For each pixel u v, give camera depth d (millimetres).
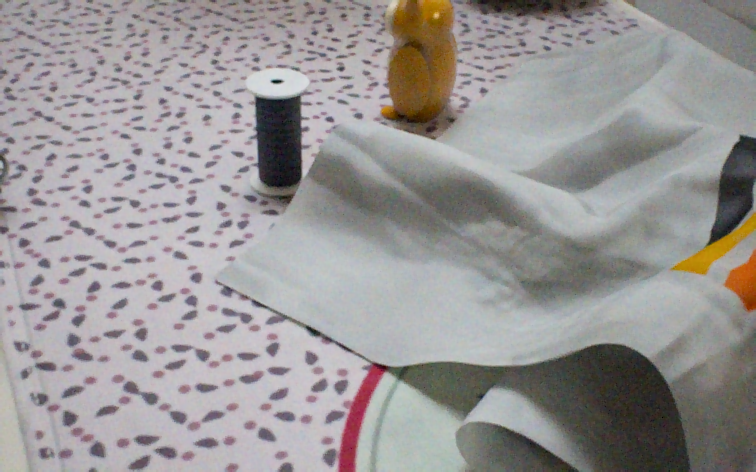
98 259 380
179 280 370
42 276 370
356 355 337
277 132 407
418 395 321
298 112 408
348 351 339
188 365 331
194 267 377
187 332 345
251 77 408
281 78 407
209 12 591
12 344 337
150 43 551
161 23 575
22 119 473
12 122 470
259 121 408
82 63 528
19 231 394
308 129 471
